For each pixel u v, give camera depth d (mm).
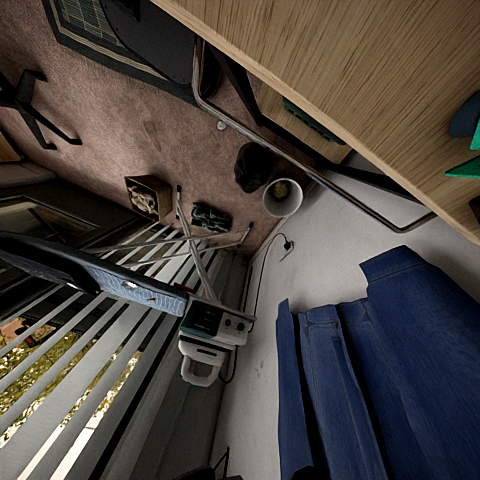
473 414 119
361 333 244
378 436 163
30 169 1148
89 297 795
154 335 746
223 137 816
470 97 90
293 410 273
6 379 456
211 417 665
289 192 941
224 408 647
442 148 114
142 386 667
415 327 176
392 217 321
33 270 480
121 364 589
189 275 1446
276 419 366
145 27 441
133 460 502
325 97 108
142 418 557
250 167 615
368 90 101
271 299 708
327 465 198
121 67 676
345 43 89
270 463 326
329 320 304
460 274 194
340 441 193
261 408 434
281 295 635
